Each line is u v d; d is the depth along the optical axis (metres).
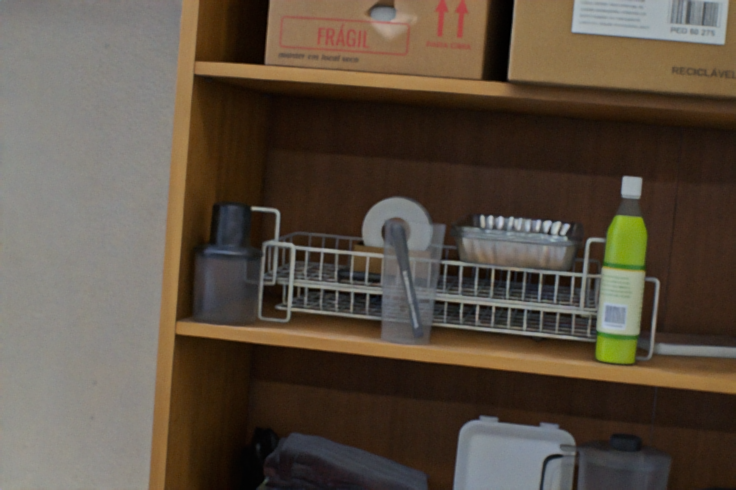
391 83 1.698
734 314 2.079
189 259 1.807
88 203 2.282
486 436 1.885
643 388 2.112
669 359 1.794
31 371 2.320
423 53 1.690
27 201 2.303
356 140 2.174
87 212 2.283
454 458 2.175
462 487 1.889
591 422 2.130
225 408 2.079
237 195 2.032
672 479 2.111
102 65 2.263
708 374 1.676
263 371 2.226
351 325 1.885
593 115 1.956
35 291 2.309
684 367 1.725
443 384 2.171
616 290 1.687
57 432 2.317
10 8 2.288
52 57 2.279
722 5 1.569
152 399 2.281
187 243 1.791
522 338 1.897
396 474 1.939
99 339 2.293
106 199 2.275
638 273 1.687
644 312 2.105
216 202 1.917
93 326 2.293
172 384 1.781
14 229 2.310
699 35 1.576
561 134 2.113
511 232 1.781
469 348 1.743
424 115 2.151
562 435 1.895
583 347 1.851
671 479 2.112
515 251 1.786
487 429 1.903
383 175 2.169
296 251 2.203
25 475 2.334
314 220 2.195
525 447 1.873
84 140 2.277
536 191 2.125
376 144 2.168
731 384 1.641
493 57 1.835
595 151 2.104
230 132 1.957
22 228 2.307
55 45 2.277
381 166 2.169
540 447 1.870
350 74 1.707
